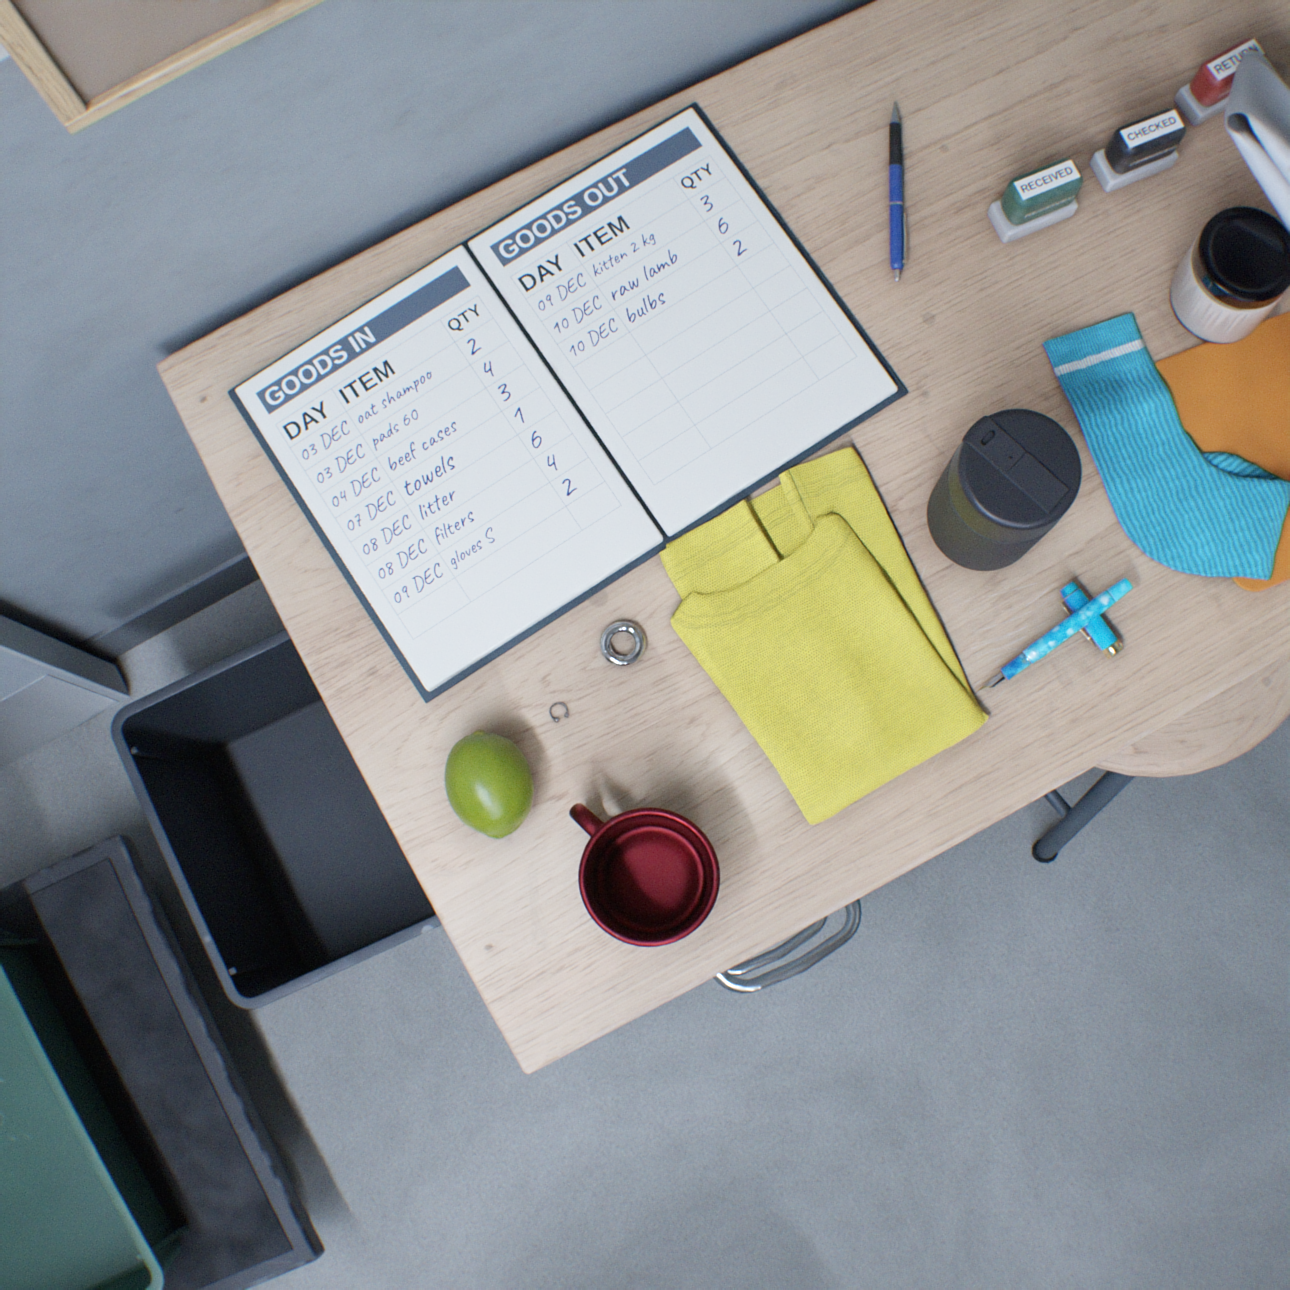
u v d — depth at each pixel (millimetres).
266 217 1262
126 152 1074
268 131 1146
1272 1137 1996
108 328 1290
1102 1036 2013
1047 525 1170
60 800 2049
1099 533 1331
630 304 1343
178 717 1853
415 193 1355
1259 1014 2016
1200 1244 1978
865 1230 1983
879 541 1323
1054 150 1373
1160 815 2049
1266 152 1224
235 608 2081
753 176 1369
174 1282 1809
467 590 1310
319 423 1327
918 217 1364
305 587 1324
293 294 1356
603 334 1339
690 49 1357
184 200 1173
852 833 1300
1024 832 2046
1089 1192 1988
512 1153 1995
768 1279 1975
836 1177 1992
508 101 1287
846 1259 1978
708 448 1327
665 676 1316
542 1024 1281
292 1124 1998
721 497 1322
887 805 1303
